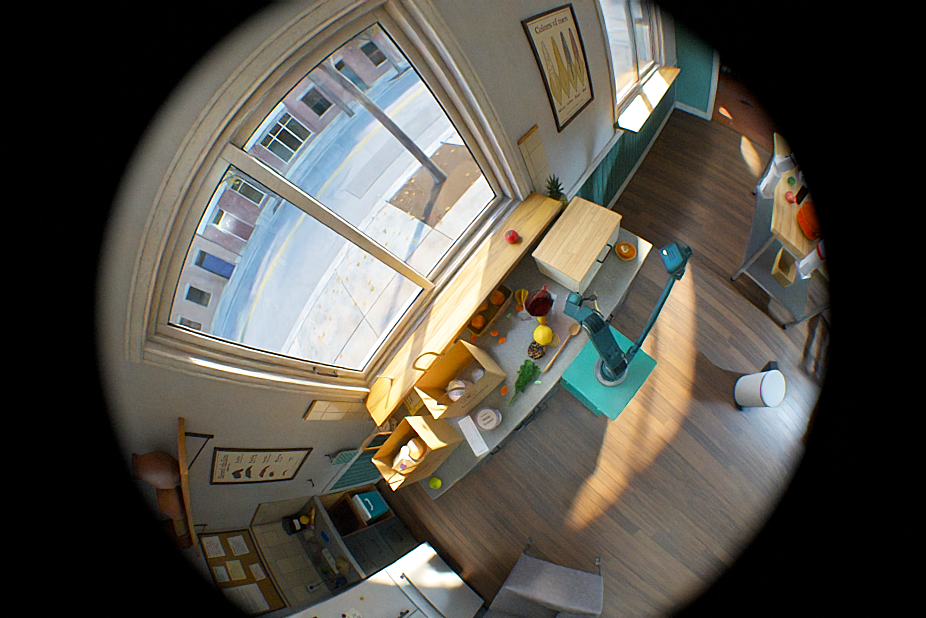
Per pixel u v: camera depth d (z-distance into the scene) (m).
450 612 1.076
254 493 1.031
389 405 1.170
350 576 1.162
